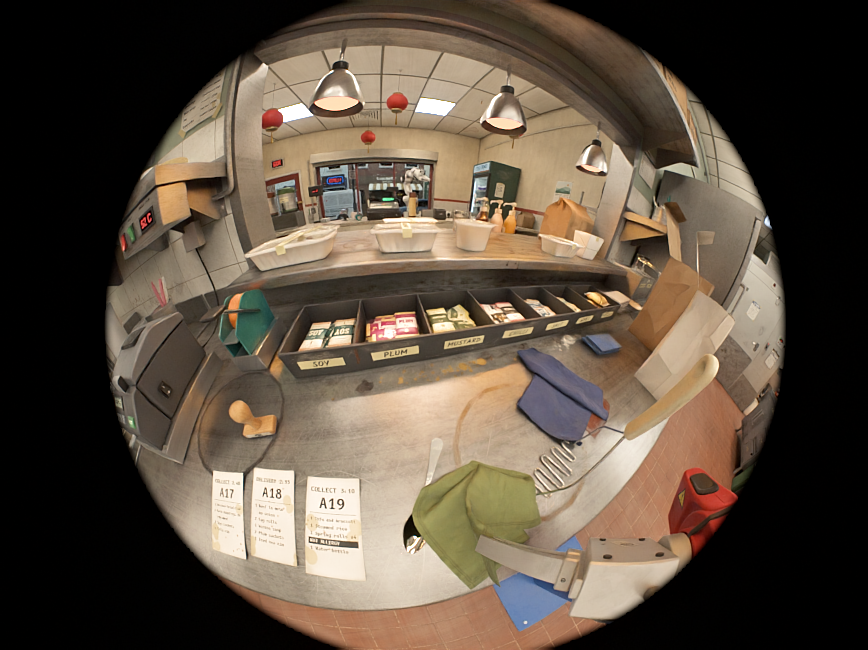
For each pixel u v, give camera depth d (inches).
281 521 4.04
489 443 9.04
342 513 5.39
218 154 5.60
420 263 15.39
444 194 158.18
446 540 4.98
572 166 63.71
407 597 2.65
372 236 22.77
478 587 3.17
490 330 13.68
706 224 13.00
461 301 18.79
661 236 23.27
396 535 5.07
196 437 4.79
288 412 8.88
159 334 3.71
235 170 7.91
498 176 98.07
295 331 11.74
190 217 7.23
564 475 7.29
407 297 16.54
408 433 9.24
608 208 27.34
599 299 21.01
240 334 8.81
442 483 6.83
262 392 9.42
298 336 12.12
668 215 11.55
